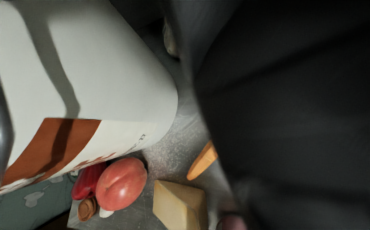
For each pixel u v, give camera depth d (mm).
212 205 215
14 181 108
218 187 212
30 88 79
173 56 252
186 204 182
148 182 272
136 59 144
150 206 265
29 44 76
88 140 119
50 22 83
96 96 105
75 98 95
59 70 86
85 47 97
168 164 255
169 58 276
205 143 226
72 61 90
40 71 80
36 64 79
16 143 87
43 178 130
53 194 1285
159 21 293
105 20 118
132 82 135
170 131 260
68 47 88
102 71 106
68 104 93
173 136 256
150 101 167
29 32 77
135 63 141
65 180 1344
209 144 198
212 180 217
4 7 72
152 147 276
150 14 283
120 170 222
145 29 309
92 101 104
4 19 71
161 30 289
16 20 74
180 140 248
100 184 223
